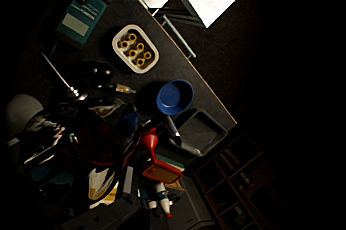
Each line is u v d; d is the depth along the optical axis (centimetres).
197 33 123.4
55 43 26.4
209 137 64.1
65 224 5.1
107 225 6.1
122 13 29.1
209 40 130.7
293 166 190.0
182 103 46.0
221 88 168.8
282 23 146.4
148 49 35.0
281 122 241.2
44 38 26.1
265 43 154.2
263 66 172.9
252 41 146.9
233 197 221.9
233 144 234.2
